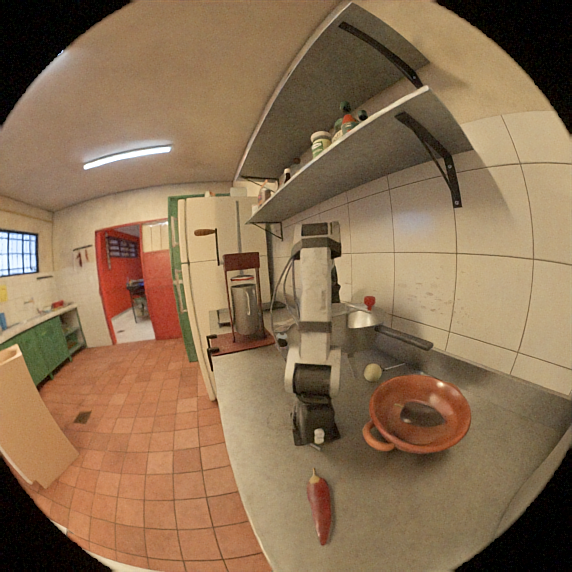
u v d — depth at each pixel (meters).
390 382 0.348
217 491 0.643
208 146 1.782
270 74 0.823
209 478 0.726
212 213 1.249
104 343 2.420
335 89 0.382
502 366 0.218
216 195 2.000
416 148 0.288
